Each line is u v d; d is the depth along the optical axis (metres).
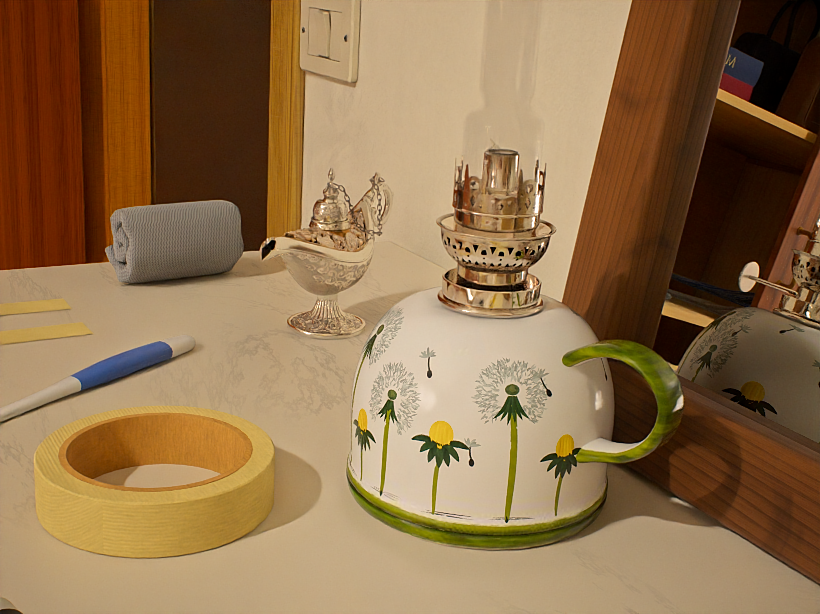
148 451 0.532
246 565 0.452
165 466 0.533
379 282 0.856
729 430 0.498
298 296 0.809
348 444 0.569
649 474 0.538
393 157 1.017
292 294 0.813
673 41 0.541
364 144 1.064
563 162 0.799
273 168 1.233
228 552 0.461
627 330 0.573
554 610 0.432
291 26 1.155
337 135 1.113
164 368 0.657
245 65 3.351
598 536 0.491
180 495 0.452
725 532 0.501
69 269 0.843
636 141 0.559
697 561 0.475
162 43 3.214
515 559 0.468
